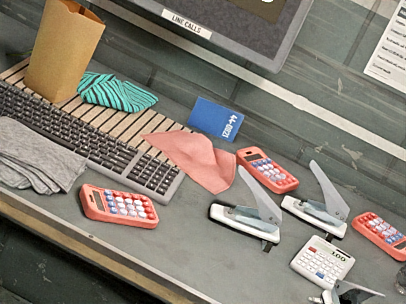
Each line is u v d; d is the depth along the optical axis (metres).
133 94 2.358
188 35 2.373
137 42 2.416
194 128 2.355
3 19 2.458
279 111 2.377
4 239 2.734
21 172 1.865
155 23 2.386
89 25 2.104
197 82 2.409
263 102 2.380
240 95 2.390
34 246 2.714
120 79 2.426
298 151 2.400
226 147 2.336
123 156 2.064
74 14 2.104
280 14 2.187
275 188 2.228
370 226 2.227
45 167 1.894
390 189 2.368
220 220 2.023
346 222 2.249
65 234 1.822
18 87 2.184
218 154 2.220
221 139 2.361
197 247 1.923
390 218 2.353
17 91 2.119
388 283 2.090
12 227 2.712
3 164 1.876
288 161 2.401
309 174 2.385
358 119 2.329
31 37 2.432
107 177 2.013
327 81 2.317
